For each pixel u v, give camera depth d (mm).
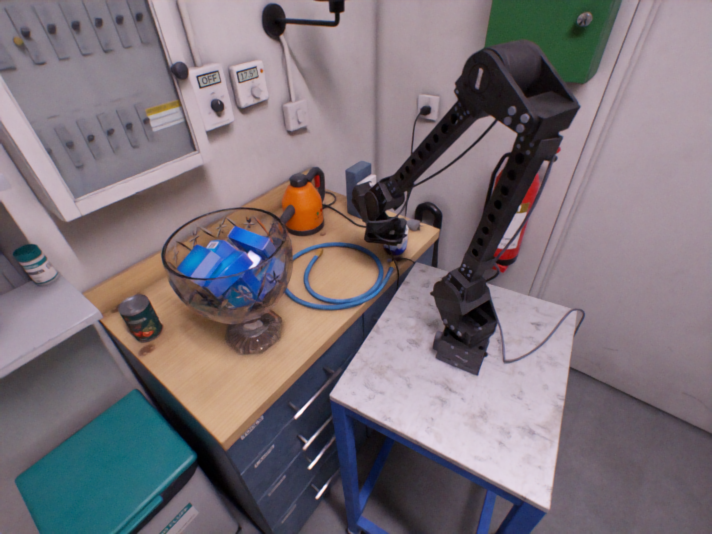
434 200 1711
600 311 1571
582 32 977
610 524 1337
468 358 741
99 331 1035
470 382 750
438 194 1680
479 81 481
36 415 989
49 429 1031
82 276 946
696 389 1493
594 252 1458
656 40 1051
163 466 965
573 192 1331
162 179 879
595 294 1545
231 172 1178
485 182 1506
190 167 922
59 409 1031
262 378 826
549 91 485
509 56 456
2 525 1032
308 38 1220
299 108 1258
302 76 1258
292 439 980
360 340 1088
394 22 1403
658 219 1269
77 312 761
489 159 1446
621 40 1037
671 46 1040
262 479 932
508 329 848
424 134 1567
